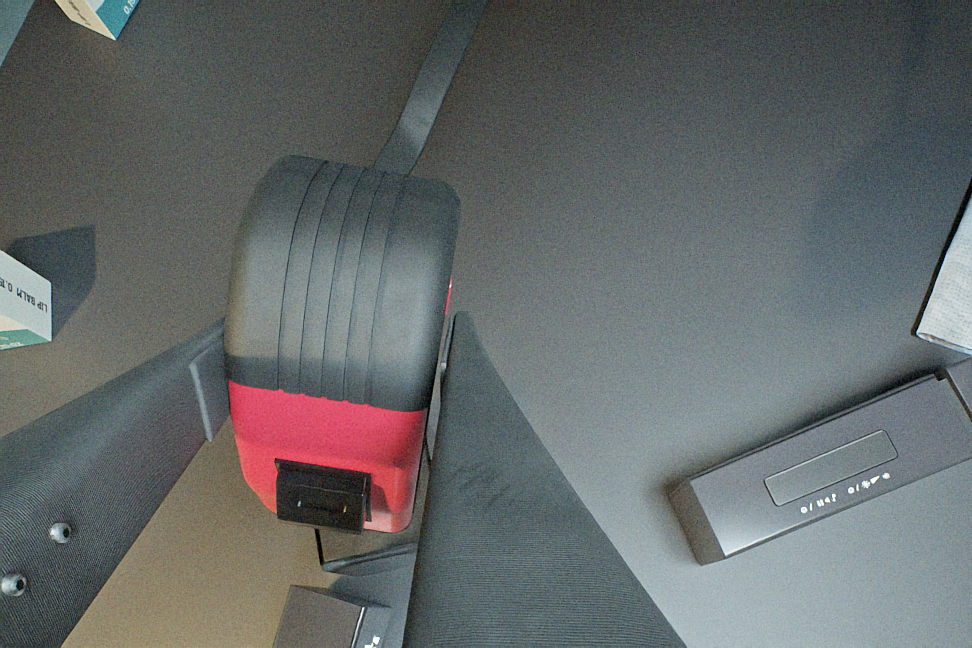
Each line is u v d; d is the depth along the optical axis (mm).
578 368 466
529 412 467
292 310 124
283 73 534
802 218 453
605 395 460
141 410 110
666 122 477
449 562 69
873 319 438
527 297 478
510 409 102
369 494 154
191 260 526
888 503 423
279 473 146
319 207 126
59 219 551
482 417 99
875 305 439
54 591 88
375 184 133
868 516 423
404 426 135
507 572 67
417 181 138
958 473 418
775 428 439
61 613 89
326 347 126
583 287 472
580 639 58
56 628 88
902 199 444
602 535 74
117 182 546
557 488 81
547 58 499
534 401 468
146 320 526
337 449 140
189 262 526
